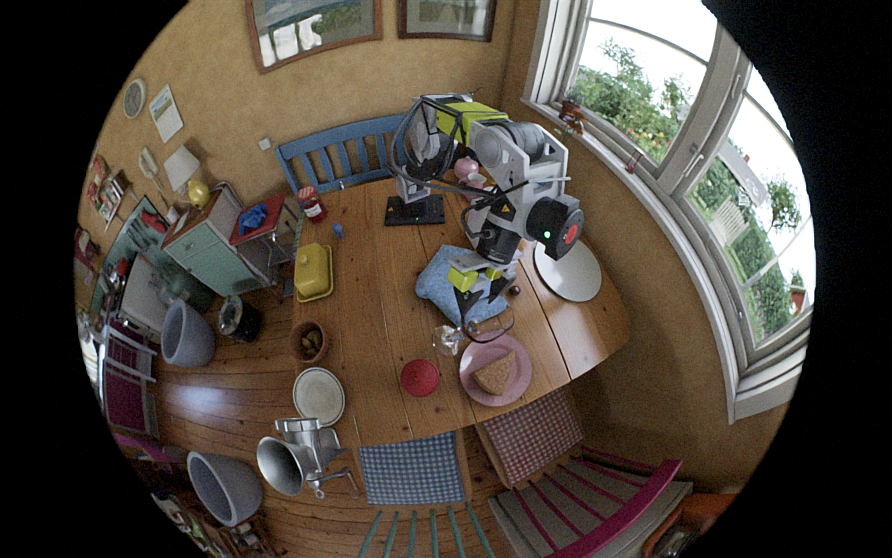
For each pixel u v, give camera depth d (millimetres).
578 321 483
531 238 249
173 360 514
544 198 214
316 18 313
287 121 679
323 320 463
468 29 532
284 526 367
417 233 605
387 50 570
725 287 207
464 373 407
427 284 472
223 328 833
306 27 331
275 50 353
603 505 278
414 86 762
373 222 623
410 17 443
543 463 483
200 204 602
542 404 597
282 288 1200
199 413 637
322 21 338
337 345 435
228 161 657
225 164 657
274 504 464
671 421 291
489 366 378
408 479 457
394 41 539
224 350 973
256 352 1021
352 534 479
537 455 498
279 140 738
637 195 400
